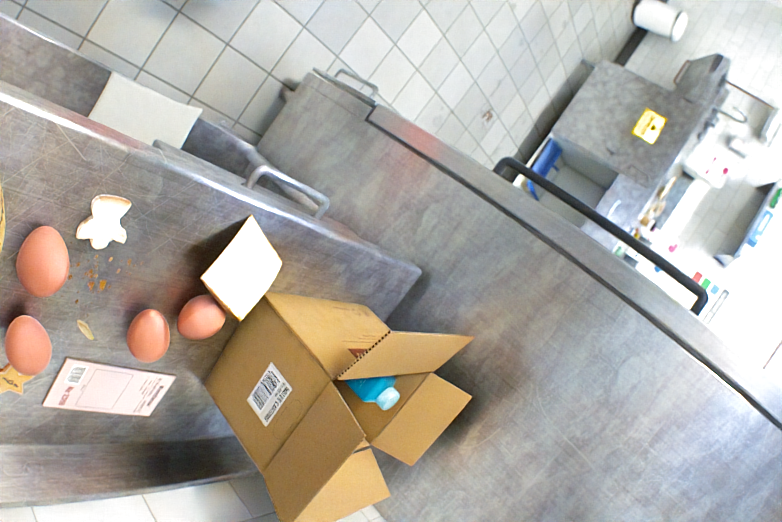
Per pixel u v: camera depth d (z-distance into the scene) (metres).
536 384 0.917
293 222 0.687
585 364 0.876
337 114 1.342
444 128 2.319
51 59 0.824
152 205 0.507
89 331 0.535
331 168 1.308
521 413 0.919
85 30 1.000
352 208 1.241
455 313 1.039
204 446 0.840
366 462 0.874
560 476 0.849
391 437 0.909
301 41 1.490
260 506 0.824
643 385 0.810
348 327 0.809
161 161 0.485
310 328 0.712
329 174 1.307
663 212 2.801
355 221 1.227
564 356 0.901
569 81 2.895
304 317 0.734
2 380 0.464
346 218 1.244
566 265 0.936
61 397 0.552
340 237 0.787
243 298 0.635
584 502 0.812
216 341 0.725
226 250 0.592
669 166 2.378
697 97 2.475
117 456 0.669
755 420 0.682
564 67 2.743
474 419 0.965
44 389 0.529
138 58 1.156
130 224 0.499
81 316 0.517
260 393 0.689
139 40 1.125
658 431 0.775
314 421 0.616
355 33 1.613
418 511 0.978
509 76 2.413
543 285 0.953
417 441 0.911
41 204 0.406
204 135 1.234
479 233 1.049
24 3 0.840
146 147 0.485
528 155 3.121
